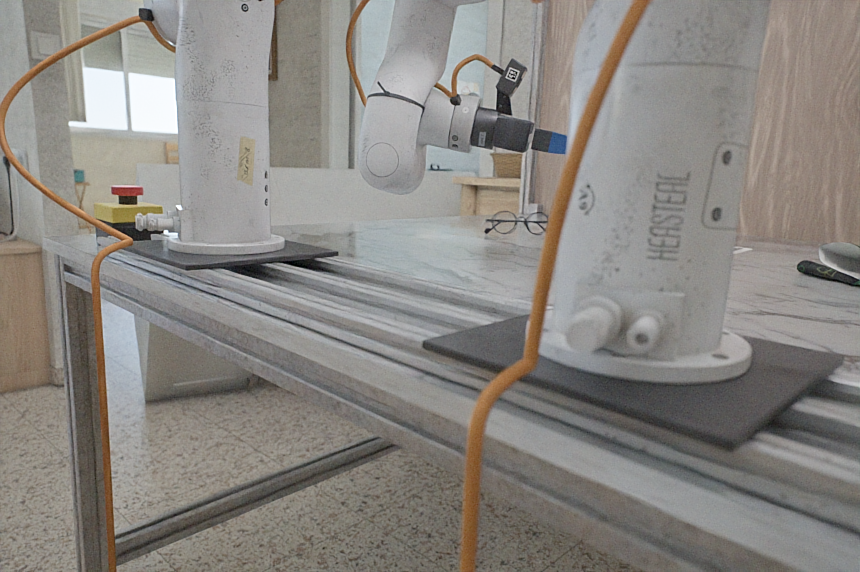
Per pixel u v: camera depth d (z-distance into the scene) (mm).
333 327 463
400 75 800
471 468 279
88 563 993
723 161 313
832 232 1239
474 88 5361
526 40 2139
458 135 831
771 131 1293
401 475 1710
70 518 1468
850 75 1192
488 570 1331
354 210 1980
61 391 2214
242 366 561
